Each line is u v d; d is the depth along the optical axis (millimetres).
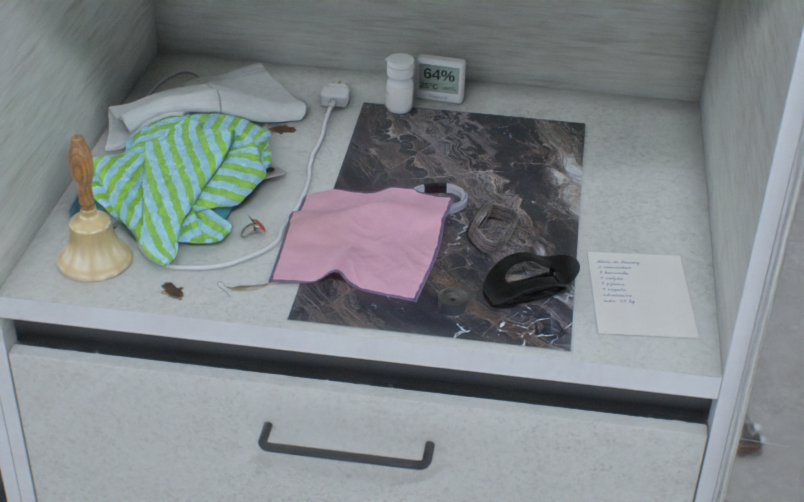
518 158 1634
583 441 1382
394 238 1480
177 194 1445
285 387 1397
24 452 1516
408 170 1603
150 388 1427
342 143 1657
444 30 1767
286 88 1771
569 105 1756
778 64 1179
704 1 1691
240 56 1835
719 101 1568
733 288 1301
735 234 1326
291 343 1361
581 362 1321
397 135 1672
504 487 1439
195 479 1502
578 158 1638
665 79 1764
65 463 1517
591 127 1709
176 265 1425
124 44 1705
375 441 1425
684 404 1372
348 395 1391
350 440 1430
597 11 1720
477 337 1342
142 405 1444
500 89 1787
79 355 1428
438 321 1362
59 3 1470
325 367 1413
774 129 1163
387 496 1473
